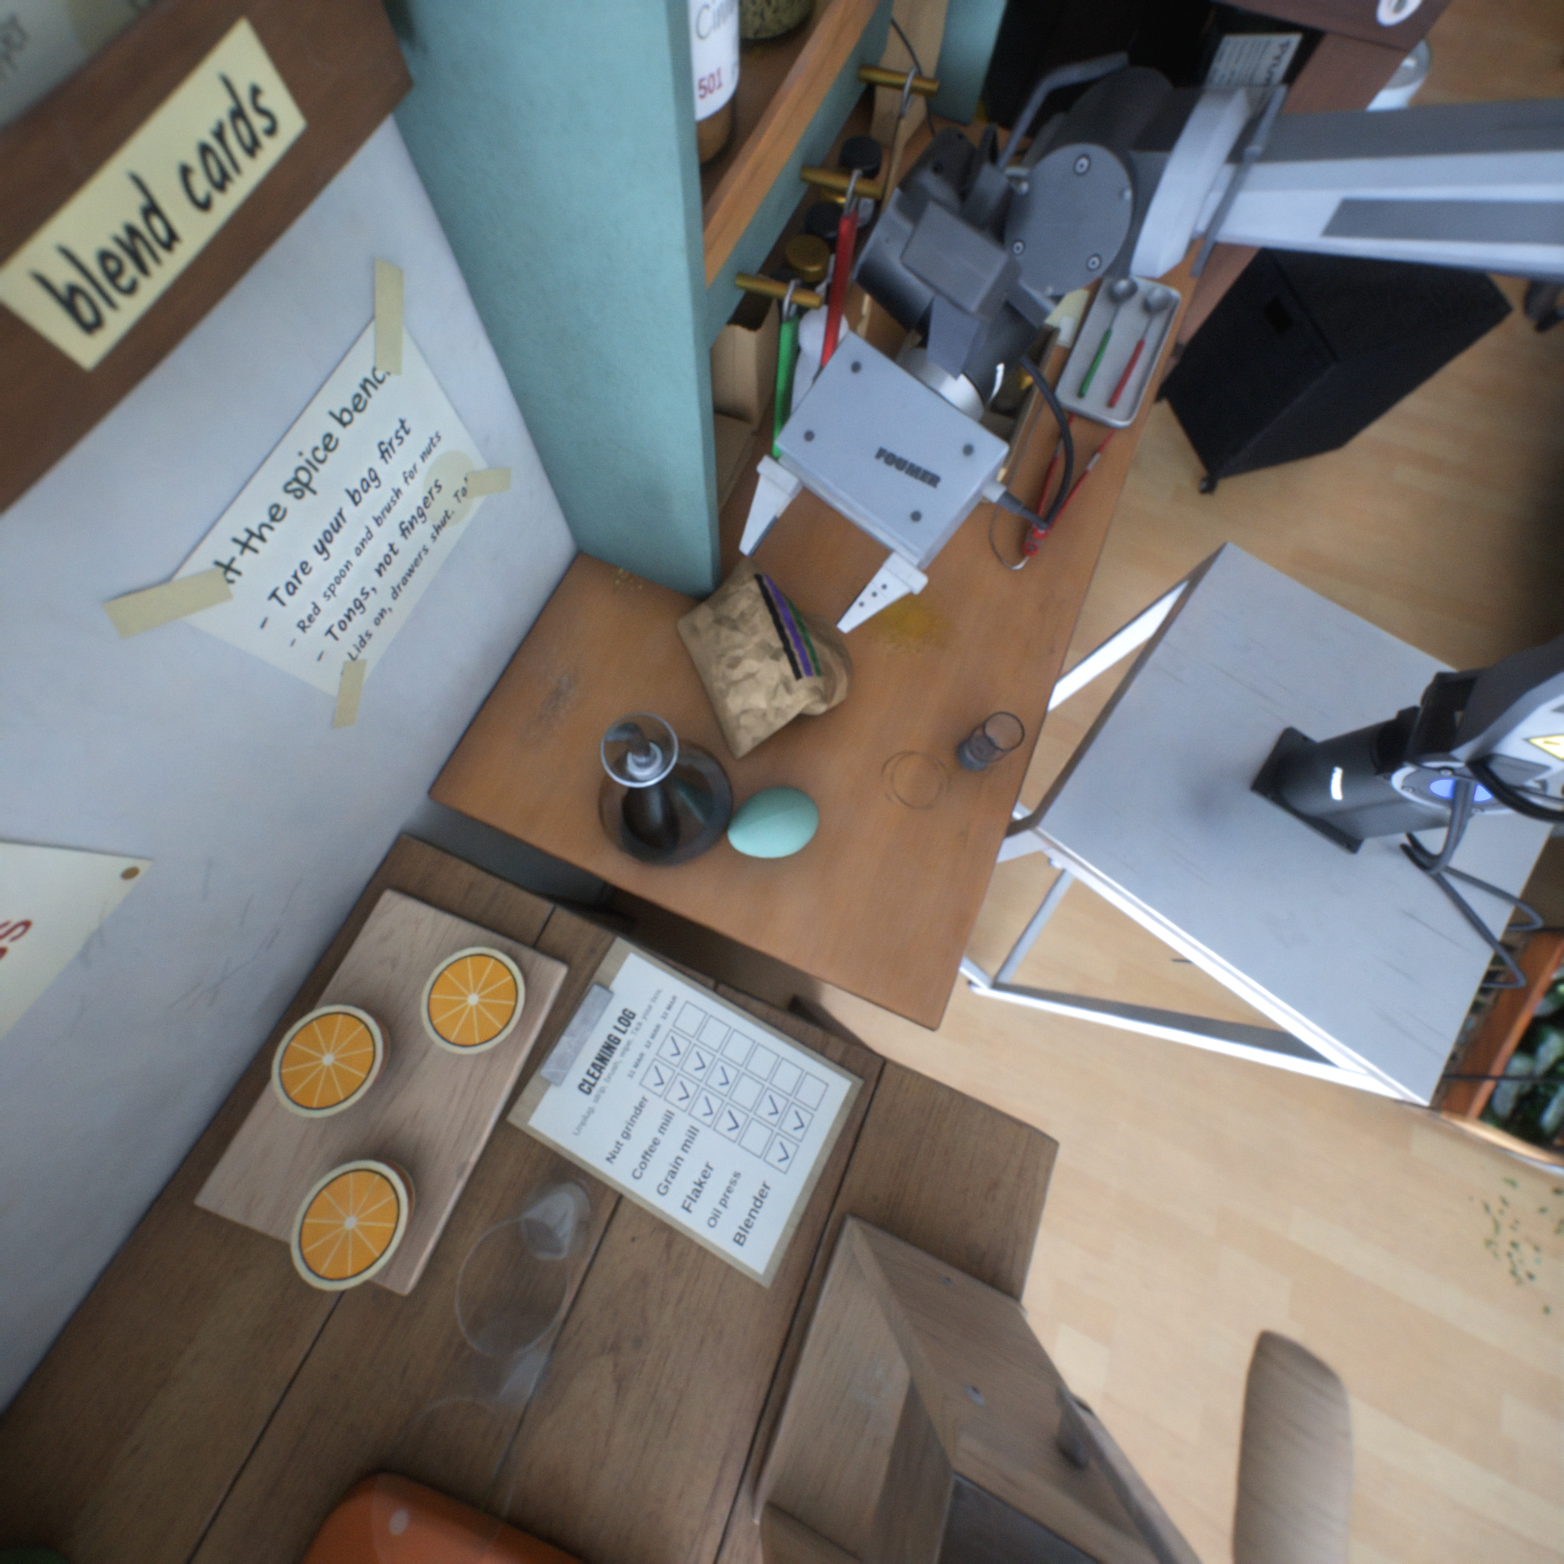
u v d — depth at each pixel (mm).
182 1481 426
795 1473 424
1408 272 1456
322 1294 452
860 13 385
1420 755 431
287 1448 431
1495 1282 1276
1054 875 1461
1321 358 1417
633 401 401
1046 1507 278
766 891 542
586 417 435
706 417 400
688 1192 472
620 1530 424
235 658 341
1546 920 1478
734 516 648
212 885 391
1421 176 239
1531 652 392
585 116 266
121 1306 449
